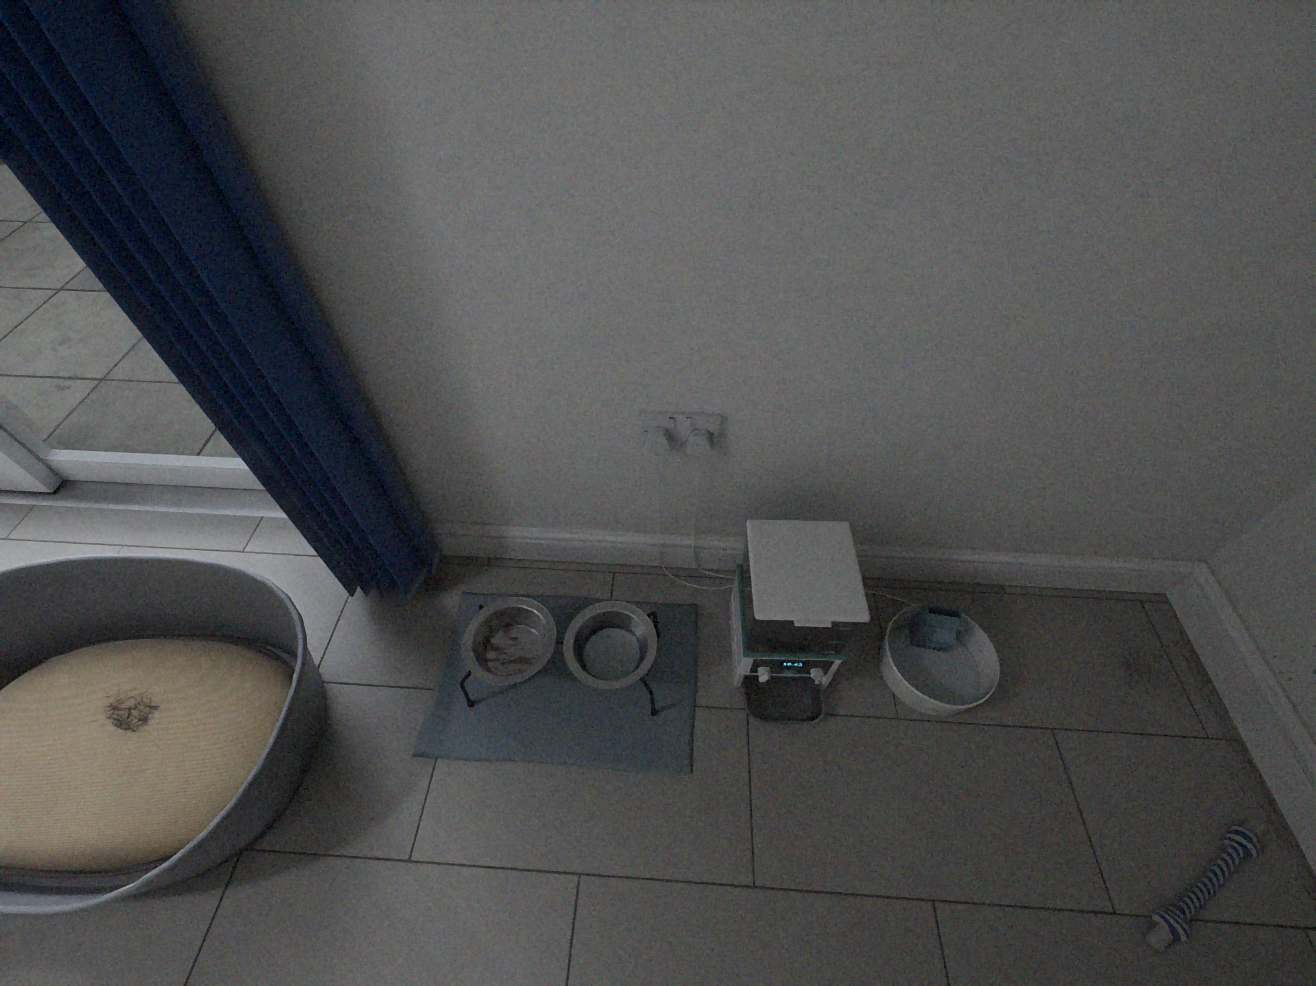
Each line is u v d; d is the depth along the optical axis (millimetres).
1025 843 1070
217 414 917
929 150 698
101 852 1004
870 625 1332
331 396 961
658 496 1201
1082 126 669
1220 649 1233
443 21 631
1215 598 1255
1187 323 852
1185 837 1074
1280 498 1126
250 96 699
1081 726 1195
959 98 656
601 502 1269
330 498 1058
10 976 956
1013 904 1014
